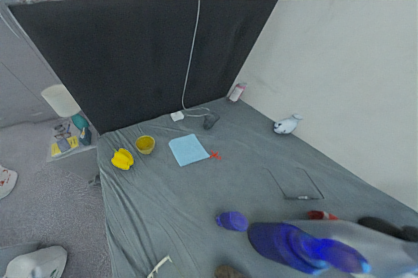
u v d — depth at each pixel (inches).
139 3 14.44
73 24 13.67
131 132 26.40
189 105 31.62
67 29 13.74
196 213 16.48
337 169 18.72
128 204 17.62
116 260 14.34
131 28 15.56
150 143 22.72
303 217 15.44
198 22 17.69
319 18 17.86
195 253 14.09
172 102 28.57
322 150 22.15
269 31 23.36
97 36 15.08
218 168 20.11
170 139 24.43
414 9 12.55
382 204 15.65
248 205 16.65
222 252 14.00
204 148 22.70
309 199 15.66
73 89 19.33
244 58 26.21
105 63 18.06
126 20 14.87
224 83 29.75
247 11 18.94
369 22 14.77
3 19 38.73
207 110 29.08
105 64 18.14
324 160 19.74
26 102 60.03
